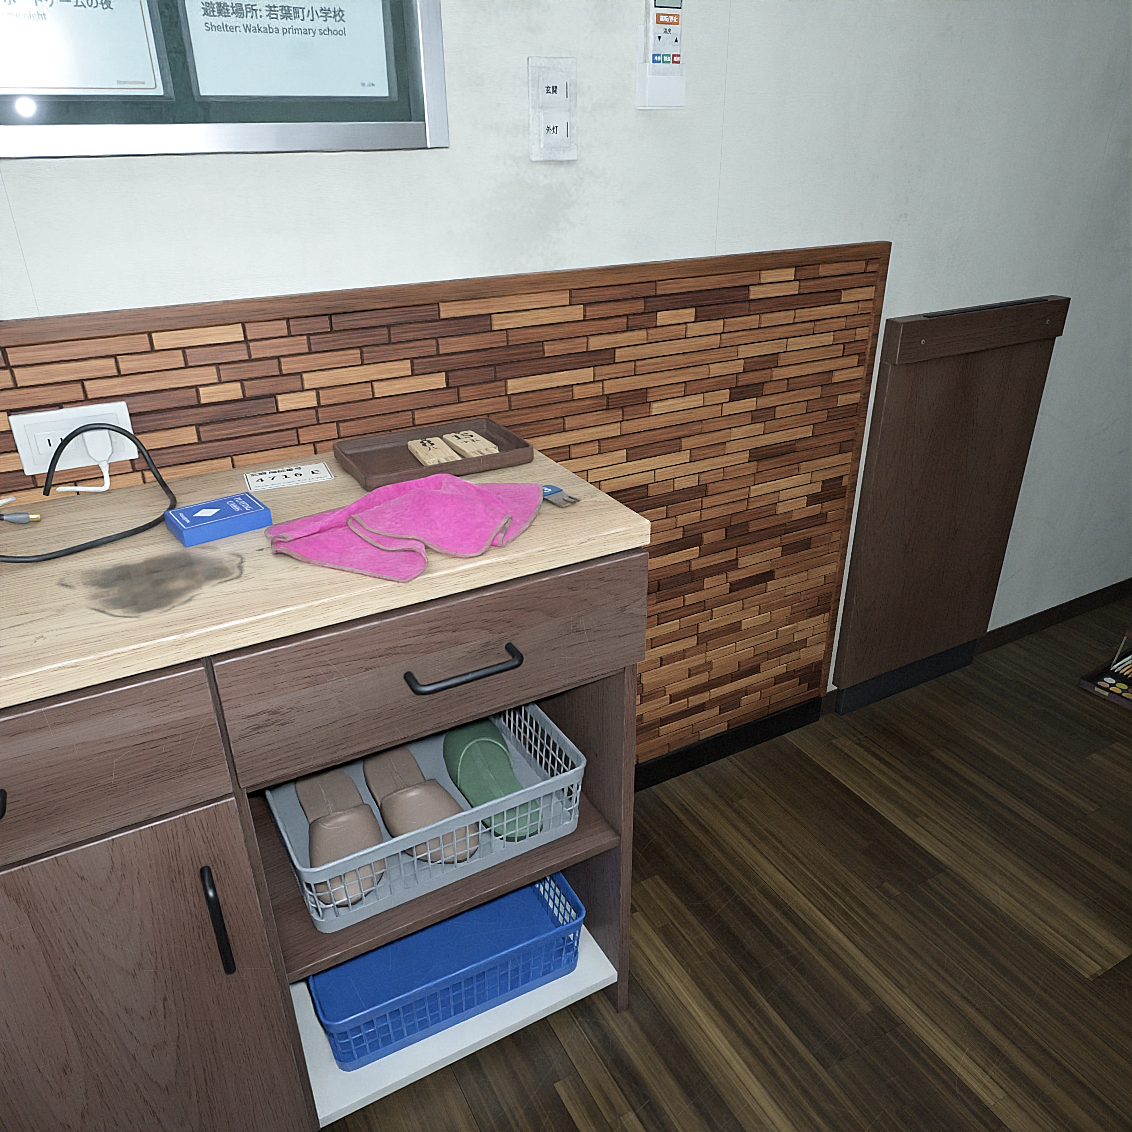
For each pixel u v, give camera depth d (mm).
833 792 1767
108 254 990
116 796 784
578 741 1228
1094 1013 1329
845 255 1488
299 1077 1059
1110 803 1733
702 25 1223
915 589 1929
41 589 838
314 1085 1146
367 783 1248
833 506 1729
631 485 1467
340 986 1273
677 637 1663
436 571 866
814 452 1646
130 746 772
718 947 1439
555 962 1307
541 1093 1225
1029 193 1664
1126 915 1491
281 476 1097
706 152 1302
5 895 770
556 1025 1317
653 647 1645
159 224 1002
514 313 1246
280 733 839
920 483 1795
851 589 1841
